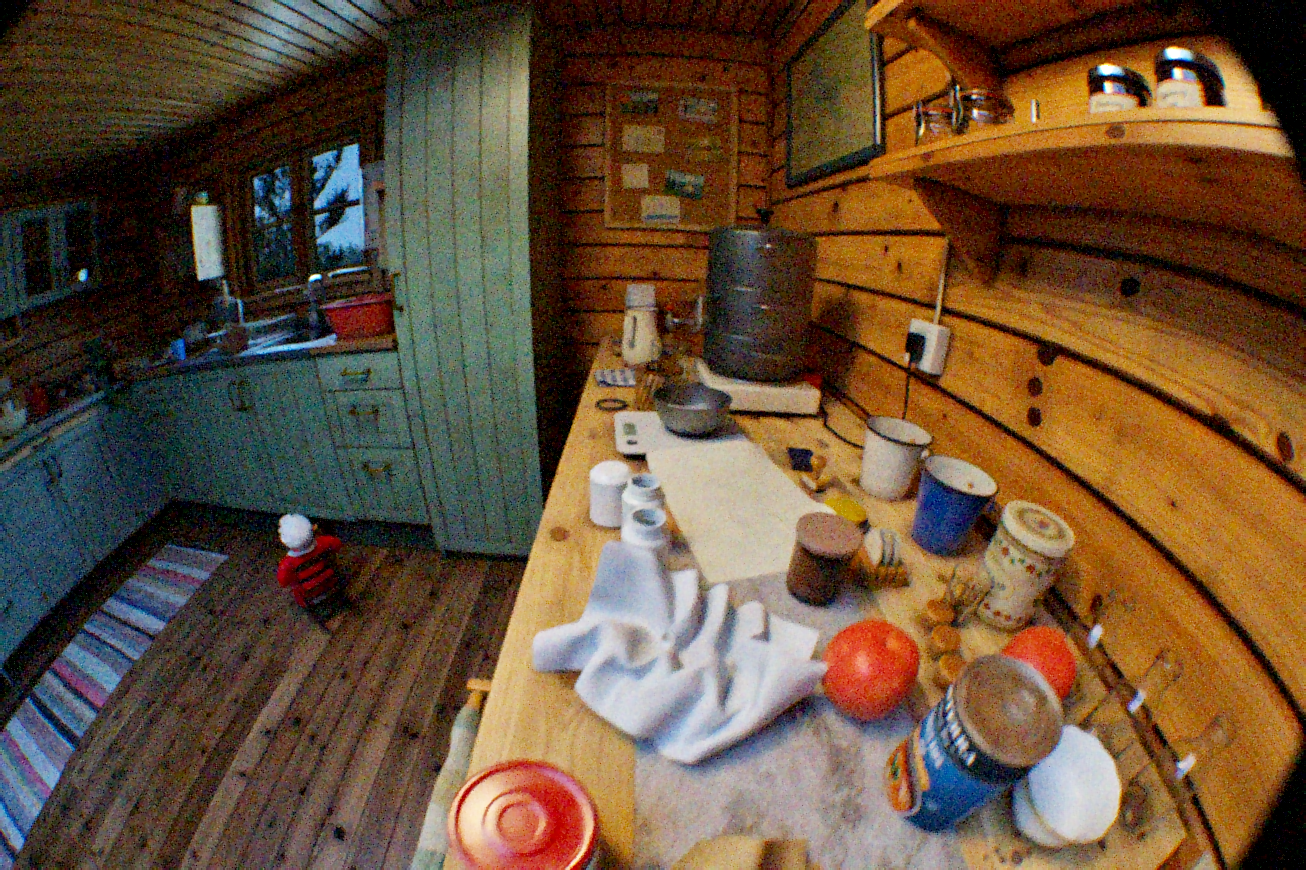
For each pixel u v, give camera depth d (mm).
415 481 1489
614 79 1298
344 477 1499
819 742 274
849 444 783
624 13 1081
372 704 1043
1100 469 302
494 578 1588
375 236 1420
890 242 742
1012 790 189
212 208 1397
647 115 1362
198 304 1715
